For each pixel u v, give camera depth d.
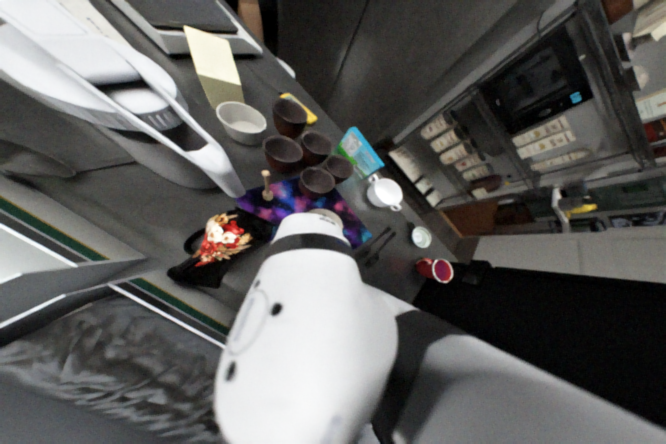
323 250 0.084
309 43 0.985
